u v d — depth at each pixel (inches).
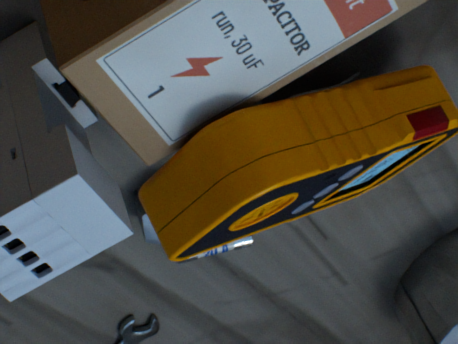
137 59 11.04
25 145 11.31
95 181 11.21
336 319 20.77
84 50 10.78
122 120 11.65
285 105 12.24
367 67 15.47
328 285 19.71
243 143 11.62
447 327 18.93
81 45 10.86
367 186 15.83
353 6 11.52
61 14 11.40
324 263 19.09
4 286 11.64
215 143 11.66
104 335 18.47
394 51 15.40
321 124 12.51
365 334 21.64
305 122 12.31
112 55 10.89
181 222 12.43
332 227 18.30
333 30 11.69
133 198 15.94
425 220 19.13
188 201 12.22
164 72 11.31
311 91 14.29
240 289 18.81
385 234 19.04
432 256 19.69
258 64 11.70
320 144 12.26
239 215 12.31
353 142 12.67
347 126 12.74
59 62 10.85
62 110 12.54
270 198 12.23
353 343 21.76
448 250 19.50
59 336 18.03
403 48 15.42
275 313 19.83
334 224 18.25
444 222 19.40
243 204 11.54
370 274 19.91
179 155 12.15
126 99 11.43
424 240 19.64
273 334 20.40
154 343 19.21
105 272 17.10
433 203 18.80
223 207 11.71
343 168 12.80
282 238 18.05
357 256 19.28
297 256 18.62
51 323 17.67
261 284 18.92
